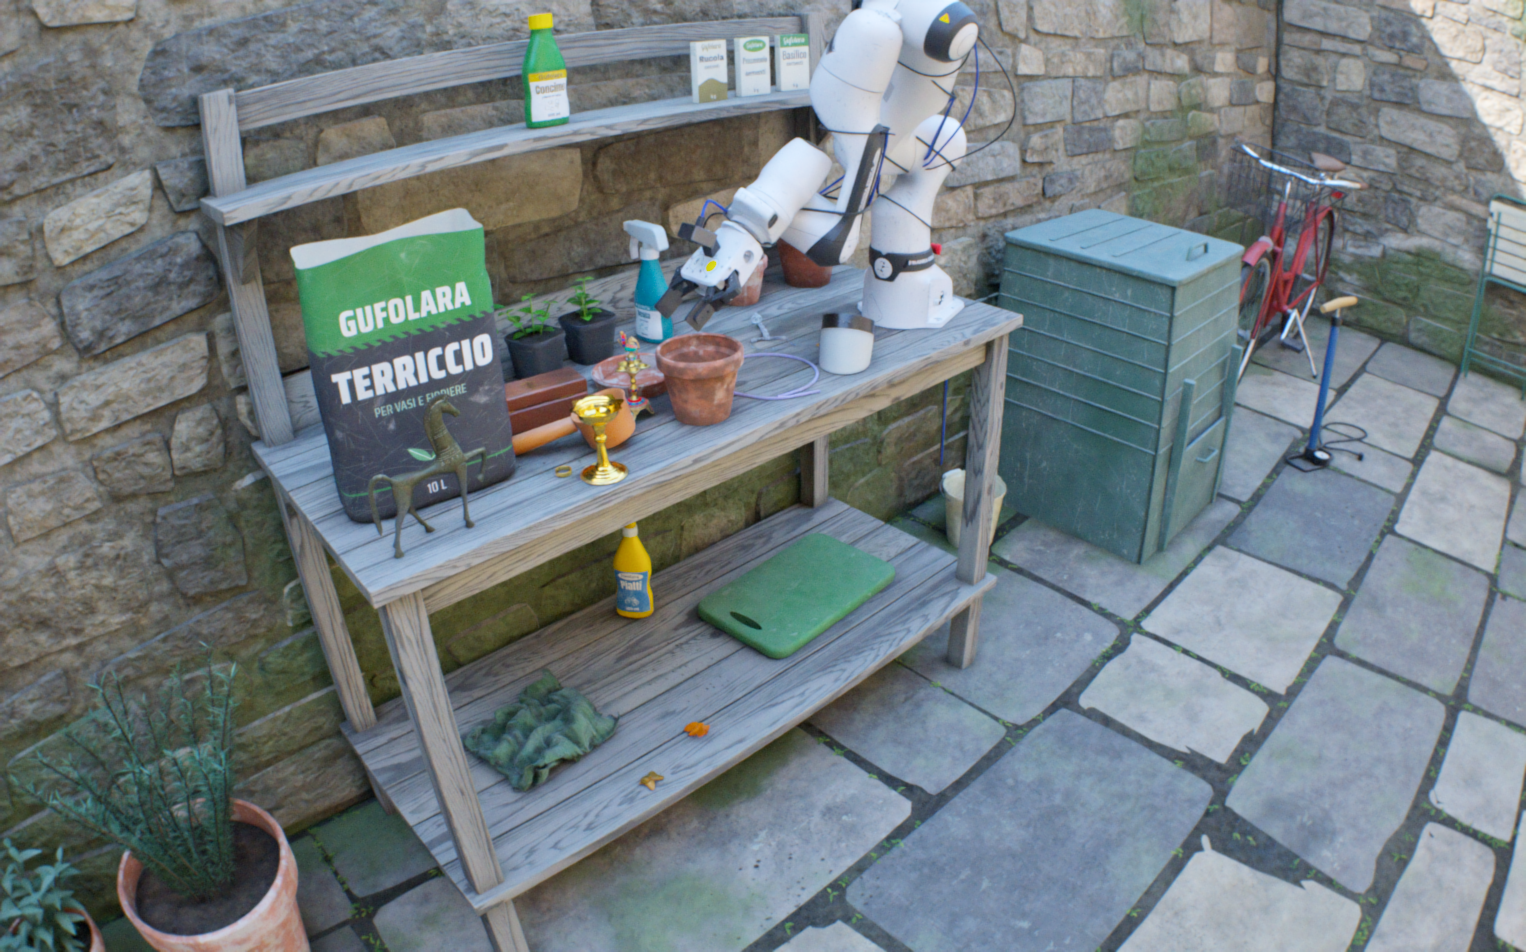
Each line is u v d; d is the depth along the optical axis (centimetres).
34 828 132.2
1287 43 392.1
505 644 197.6
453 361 119.0
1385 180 376.8
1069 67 271.2
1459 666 193.2
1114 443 247.9
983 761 191.1
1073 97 277.9
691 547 226.5
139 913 125.7
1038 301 254.8
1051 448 264.8
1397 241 382.5
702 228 140.4
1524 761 158.5
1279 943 136.6
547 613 203.0
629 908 161.7
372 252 108.0
